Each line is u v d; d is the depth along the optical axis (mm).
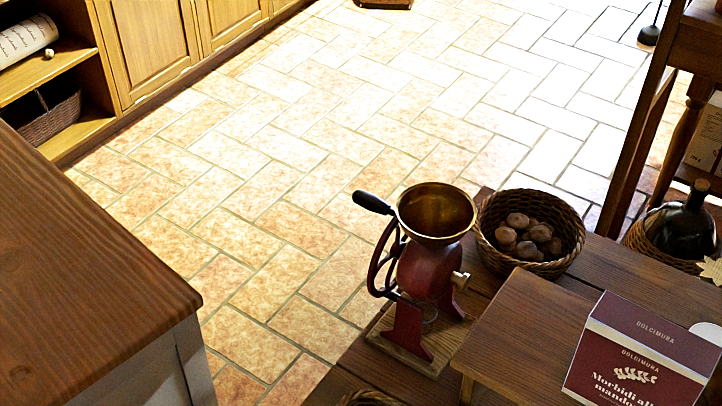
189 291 1170
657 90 1845
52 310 1139
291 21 3507
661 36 1729
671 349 880
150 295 1163
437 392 1187
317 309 2280
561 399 1022
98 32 2548
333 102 3051
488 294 1334
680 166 2534
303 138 2879
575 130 2943
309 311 2274
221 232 2509
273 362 2140
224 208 2595
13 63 2472
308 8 3598
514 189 1425
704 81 2178
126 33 2660
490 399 1179
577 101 3084
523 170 2765
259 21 3268
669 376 886
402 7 3591
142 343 1114
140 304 1150
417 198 1112
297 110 3007
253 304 2290
